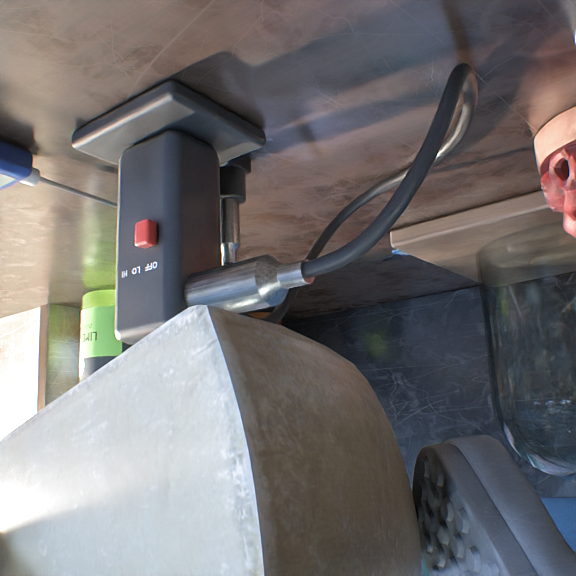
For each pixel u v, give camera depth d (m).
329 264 0.280
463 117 0.358
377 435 0.066
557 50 0.305
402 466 0.074
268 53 0.299
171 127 0.343
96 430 0.062
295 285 0.292
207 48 0.293
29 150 0.383
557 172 0.378
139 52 0.292
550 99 0.353
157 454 0.054
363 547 0.054
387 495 0.062
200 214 0.340
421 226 0.555
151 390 0.056
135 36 0.280
